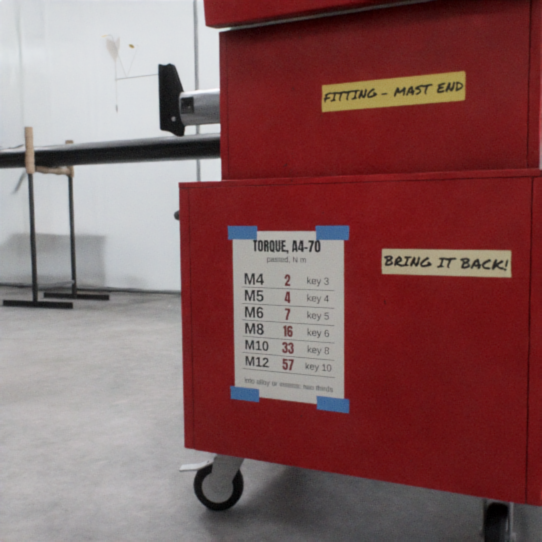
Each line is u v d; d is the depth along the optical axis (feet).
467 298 3.301
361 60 3.854
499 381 3.266
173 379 7.618
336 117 3.945
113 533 3.915
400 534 3.866
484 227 3.240
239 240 3.824
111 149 13.200
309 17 3.954
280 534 3.881
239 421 3.919
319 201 3.596
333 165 3.976
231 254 3.855
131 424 5.976
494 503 3.528
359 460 3.614
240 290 3.846
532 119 3.487
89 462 5.057
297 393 3.741
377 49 3.809
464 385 3.340
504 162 3.562
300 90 4.029
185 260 3.994
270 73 4.105
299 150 4.063
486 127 3.588
